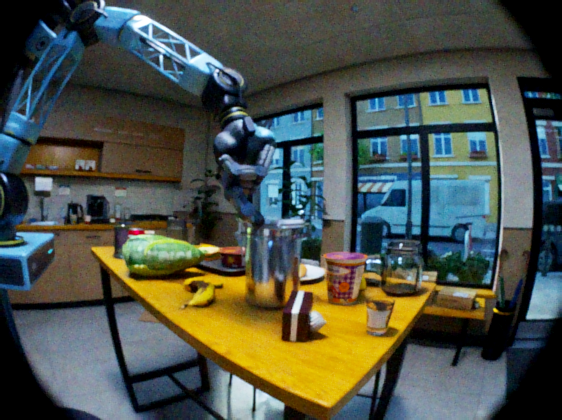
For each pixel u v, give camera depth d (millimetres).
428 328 1988
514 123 1507
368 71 2414
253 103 3468
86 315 2076
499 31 1253
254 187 507
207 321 467
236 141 481
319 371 314
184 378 1476
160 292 598
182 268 749
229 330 438
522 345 1325
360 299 608
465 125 1940
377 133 2532
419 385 1326
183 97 3498
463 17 1301
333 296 583
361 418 1108
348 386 273
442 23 1480
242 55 2422
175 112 3660
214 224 3906
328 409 236
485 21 1224
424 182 2229
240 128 480
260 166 473
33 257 407
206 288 562
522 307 1402
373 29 1817
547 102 1229
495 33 1306
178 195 3776
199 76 514
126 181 3156
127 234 905
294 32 1998
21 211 428
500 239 1696
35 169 2022
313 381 290
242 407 1246
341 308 555
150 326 2193
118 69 2376
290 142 3244
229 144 475
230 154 485
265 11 1695
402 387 1349
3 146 347
